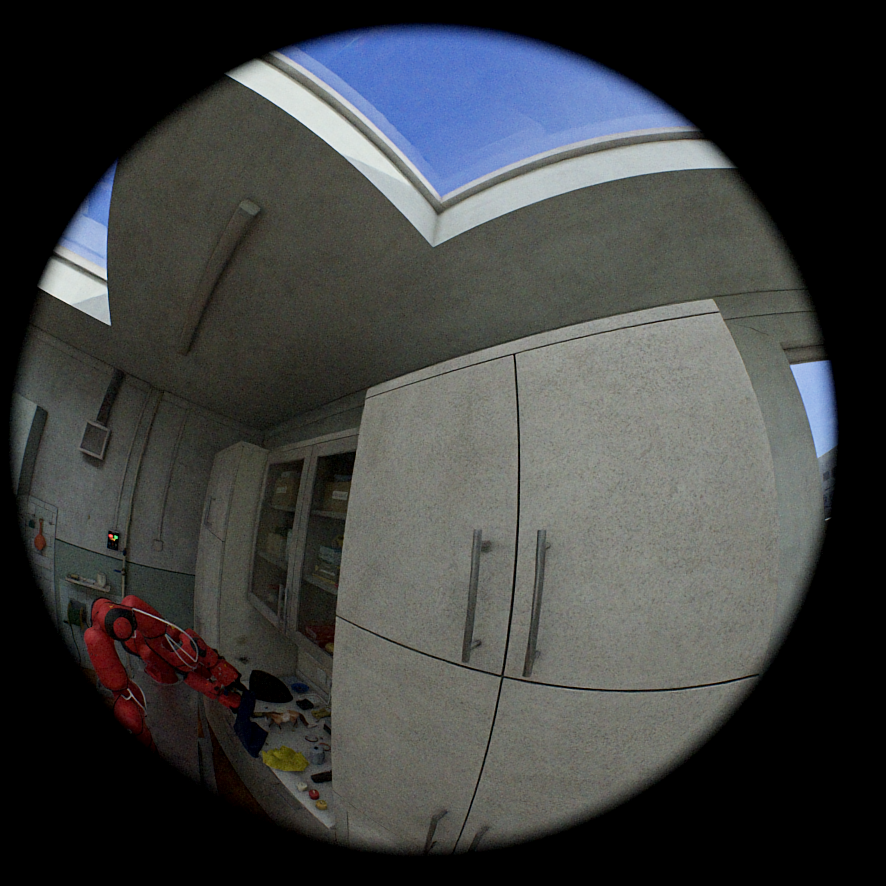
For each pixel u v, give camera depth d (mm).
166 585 1584
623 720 179
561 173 511
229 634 1074
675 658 181
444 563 438
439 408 554
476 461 466
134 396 1589
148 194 365
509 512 402
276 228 646
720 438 234
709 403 253
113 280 635
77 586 842
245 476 1372
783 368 392
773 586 121
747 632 125
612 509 312
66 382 990
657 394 309
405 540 501
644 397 322
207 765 523
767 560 142
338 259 788
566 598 308
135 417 1595
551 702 252
